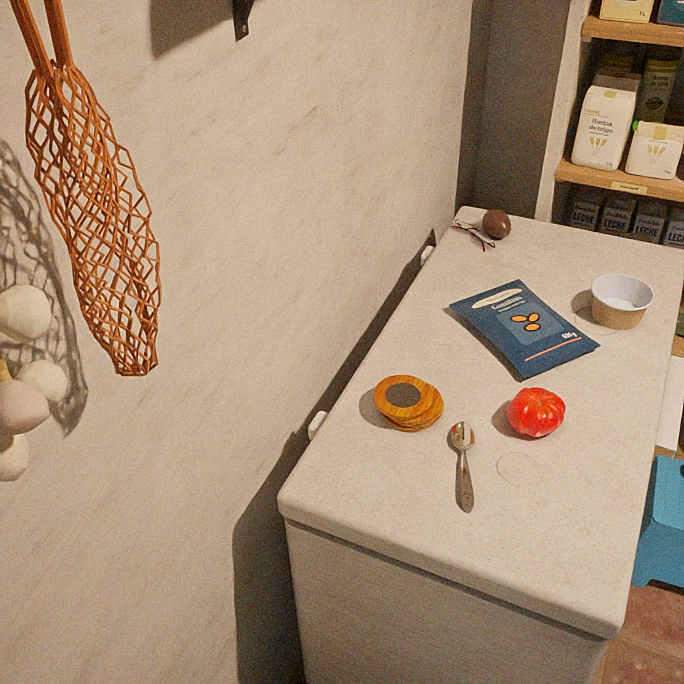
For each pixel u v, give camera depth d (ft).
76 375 2.434
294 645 5.601
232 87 2.845
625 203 6.392
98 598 2.908
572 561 3.322
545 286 4.906
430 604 3.650
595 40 5.580
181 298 2.899
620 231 6.482
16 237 2.045
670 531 5.823
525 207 7.129
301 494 3.647
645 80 5.483
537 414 3.791
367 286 4.986
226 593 4.101
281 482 4.444
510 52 6.283
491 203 7.261
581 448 3.826
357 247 4.605
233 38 2.766
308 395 4.484
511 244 5.301
